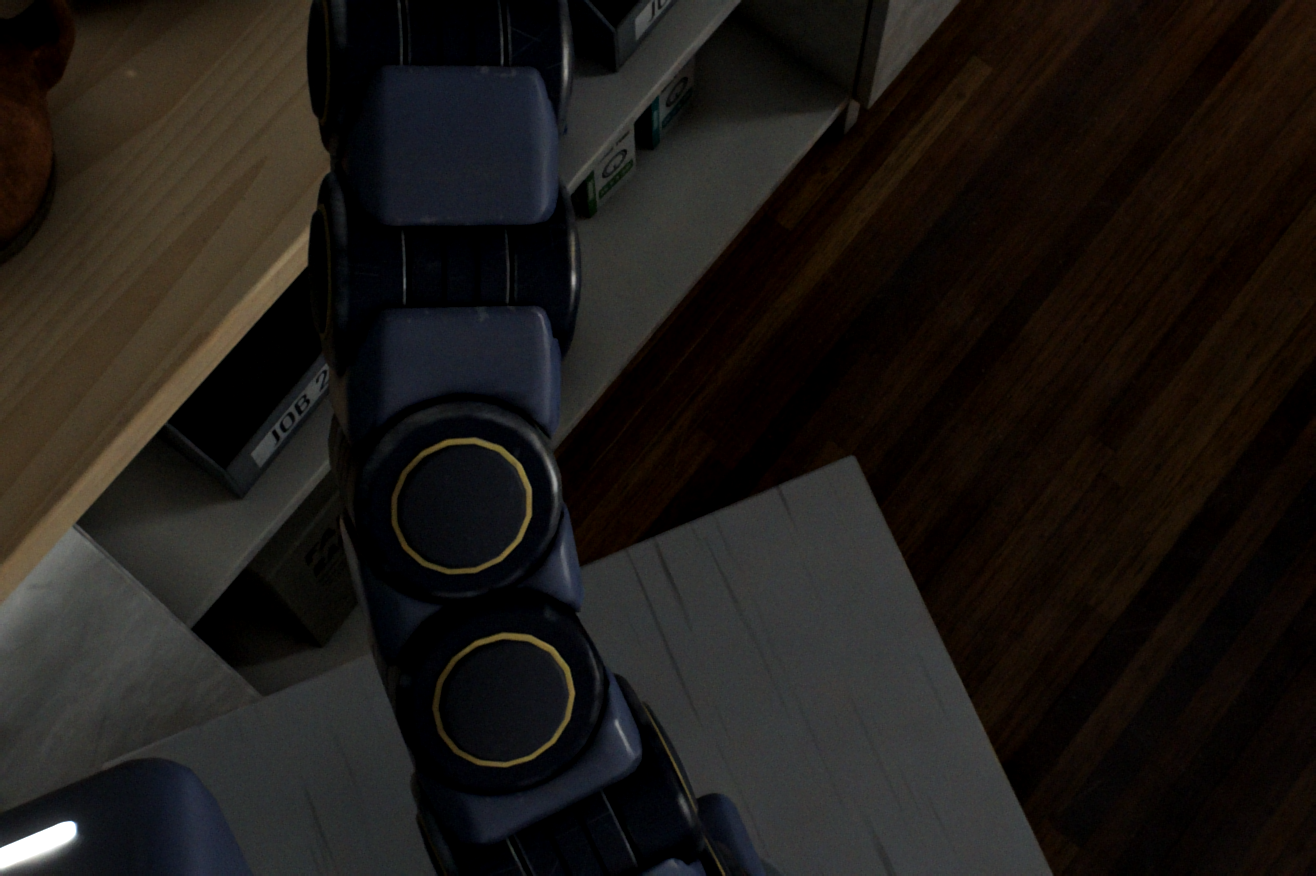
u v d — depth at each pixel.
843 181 2.014
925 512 1.919
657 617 1.021
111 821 0.314
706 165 1.926
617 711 0.591
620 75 1.513
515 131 0.549
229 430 1.437
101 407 1.013
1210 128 2.024
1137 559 1.903
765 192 1.917
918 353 1.963
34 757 1.207
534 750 0.578
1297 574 1.897
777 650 1.016
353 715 1.010
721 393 1.955
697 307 1.980
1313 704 1.863
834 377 1.958
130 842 0.307
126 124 1.056
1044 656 1.879
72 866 0.306
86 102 1.060
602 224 1.911
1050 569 1.902
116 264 1.035
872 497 1.037
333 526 1.614
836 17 1.836
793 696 1.009
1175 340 1.963
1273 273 1.980
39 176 0.992
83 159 1.051
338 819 0.996
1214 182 2.008
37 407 1.014
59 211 1.043
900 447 1.937
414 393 0.552
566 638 0.574
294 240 1.037
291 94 1.060
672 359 1.965
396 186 0.542
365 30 0.539
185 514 1.424
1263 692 1.867
